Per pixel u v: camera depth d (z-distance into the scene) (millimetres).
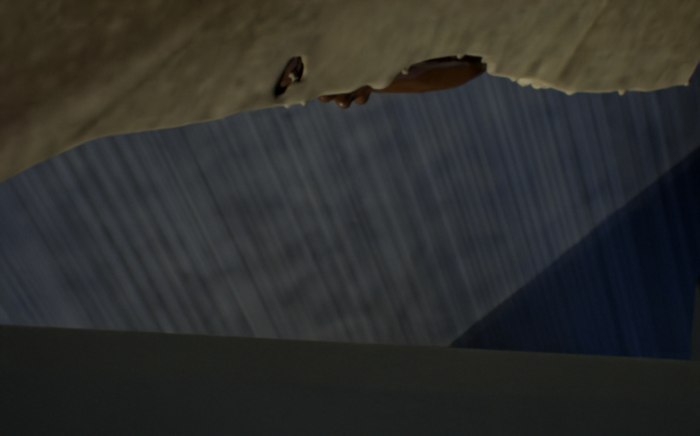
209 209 232
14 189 215
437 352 71
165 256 233
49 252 223
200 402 65
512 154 253
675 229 280
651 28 211
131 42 163
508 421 65
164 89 169
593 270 276
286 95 180
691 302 293
